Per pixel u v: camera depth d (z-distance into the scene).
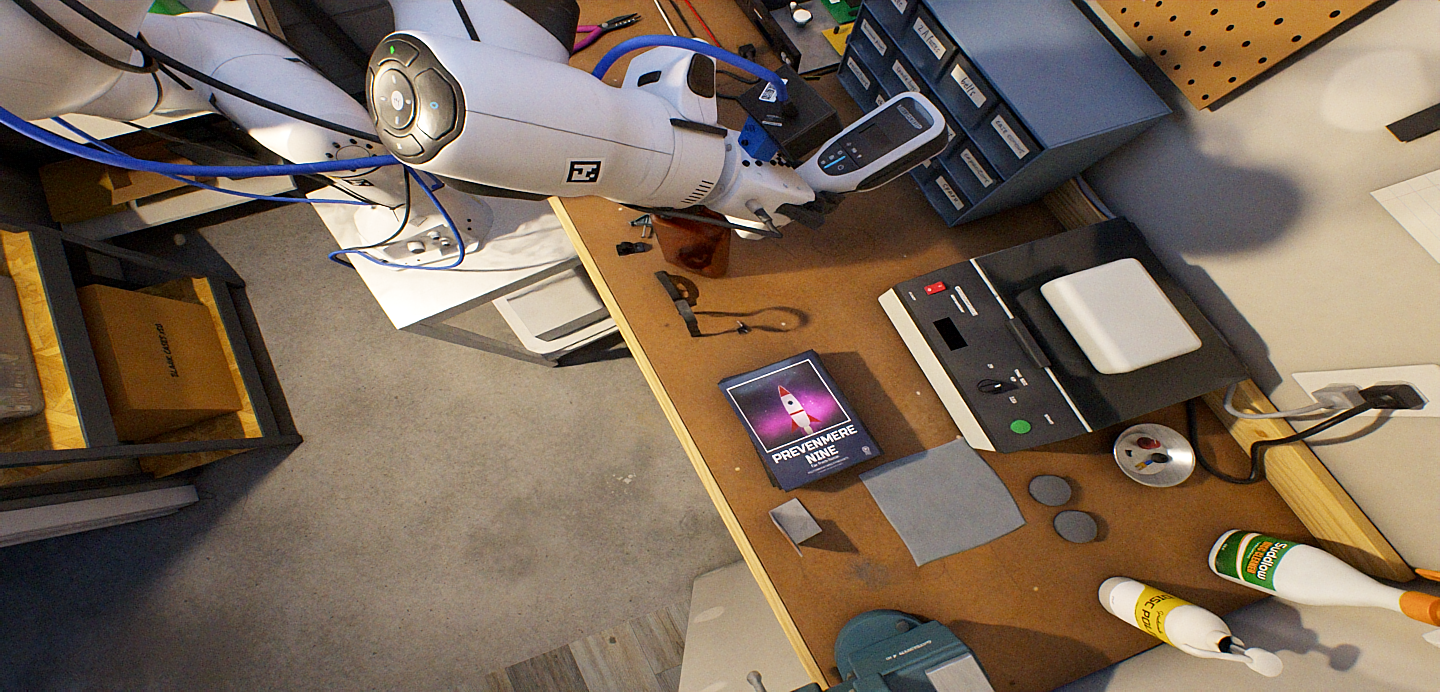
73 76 0.231
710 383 0.633
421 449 1.454
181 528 1.381
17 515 1.049
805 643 0.562
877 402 0.633
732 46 0.767
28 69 0.216
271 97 0.445
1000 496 0.607
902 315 0.612
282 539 1.382
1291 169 0.463
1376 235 0.434
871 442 0.579
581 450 1.466
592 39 0.754
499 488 1.433
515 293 1.324
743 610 1.061
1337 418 0.467
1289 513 0.613
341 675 1.303
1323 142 0.434
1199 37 0.456
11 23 0.203
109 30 0.203
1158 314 0.507
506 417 1.484
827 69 0.761
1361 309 0.470
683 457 1.470
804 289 0.669
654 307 0.656
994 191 0.583
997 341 0.549
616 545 1.403
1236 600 0.586
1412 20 0.359
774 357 0.644
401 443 1.456
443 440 1.462
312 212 1.633
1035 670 0.561
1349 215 0.443
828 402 0.589
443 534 1.397
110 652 1.301
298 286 1.568
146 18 0.404
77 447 0.963
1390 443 0.504
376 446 1.452
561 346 1.393
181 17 0.433
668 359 0.639
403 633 1.332
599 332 1.412
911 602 0.575
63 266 1.094
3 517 1.029
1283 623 0.549
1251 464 0.615
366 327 1.541
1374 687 0.445
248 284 1.565
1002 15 0.527
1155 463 0.619
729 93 0.745
